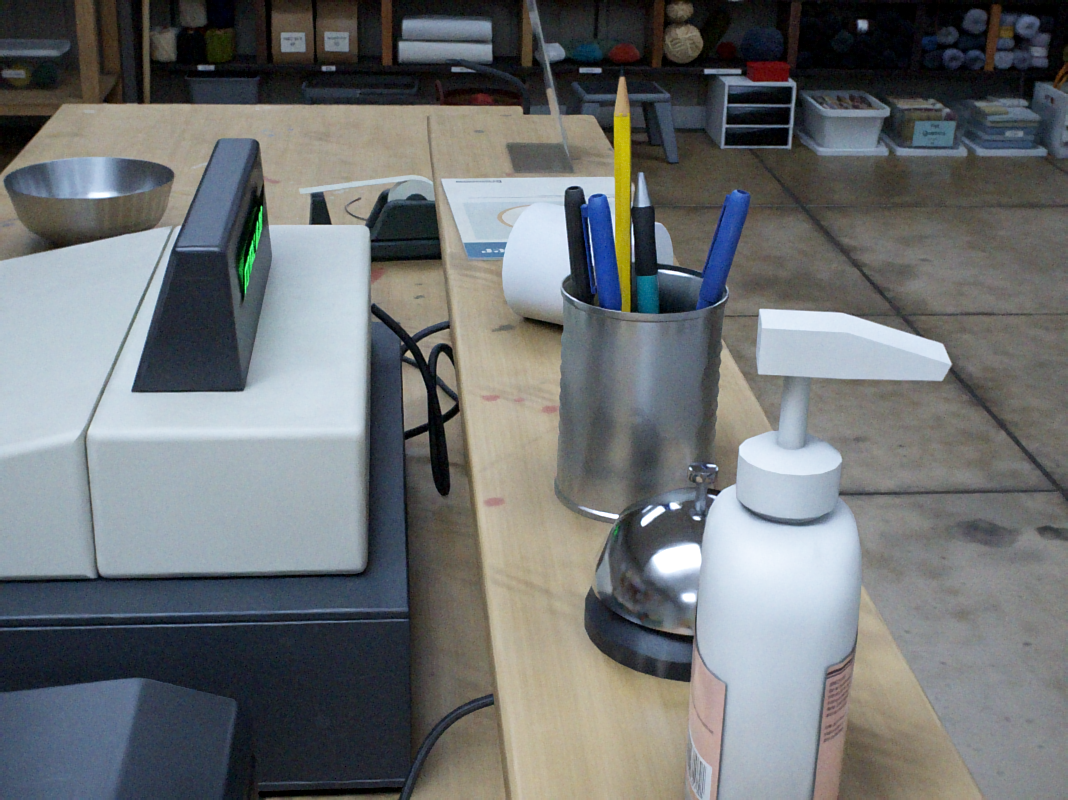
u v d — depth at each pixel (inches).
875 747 22.03
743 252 192.02
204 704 25.19
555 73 250.08
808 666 18.22
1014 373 156.18
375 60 242.00
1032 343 164.38
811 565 18.07
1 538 29.67
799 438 18.53
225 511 29.85
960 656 106.55
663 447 27.71
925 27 243.10
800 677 18.27
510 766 21.51
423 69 238.70
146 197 62.48
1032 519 126.11
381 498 33.94
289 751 30.60
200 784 23.33
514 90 250.55
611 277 26.72
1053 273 187.14
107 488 29.47
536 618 25.09
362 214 70.01
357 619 29.69
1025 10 252.61
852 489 130.52
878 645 24.57
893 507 127.56
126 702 24.63
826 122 239.50
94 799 22.36
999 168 234.92
